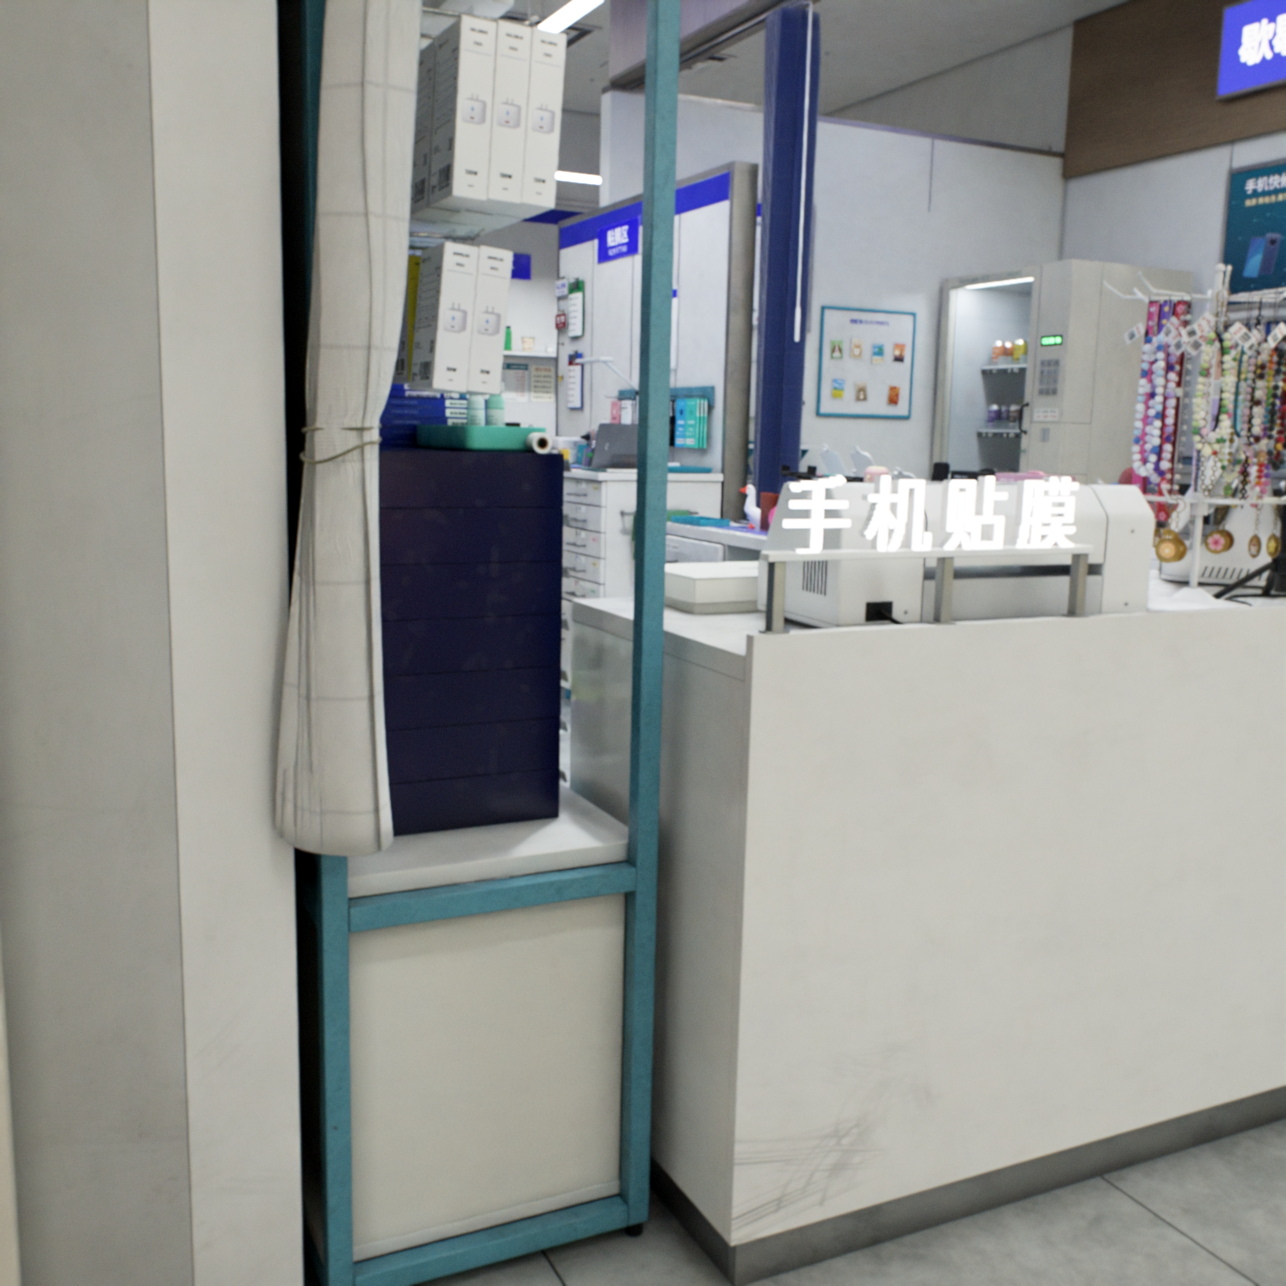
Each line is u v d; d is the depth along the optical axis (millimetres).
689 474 4686
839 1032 1591
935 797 1600
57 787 1297
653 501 1545
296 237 1498
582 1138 1677
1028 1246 1706
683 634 1609
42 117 1201
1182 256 6201
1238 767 1836
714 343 4762
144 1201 1402
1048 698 1657
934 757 1589
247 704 1367
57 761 1294
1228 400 1783
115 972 1351
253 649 1361
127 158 1237
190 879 1370
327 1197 1502
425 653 1615
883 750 1553
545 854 1589
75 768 1302
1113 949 1782
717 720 1534
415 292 1556
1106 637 1685
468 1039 1583
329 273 1261
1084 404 5906
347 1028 1479
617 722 1792
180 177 1260
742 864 1496
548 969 1616
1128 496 1780
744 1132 1551
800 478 3469
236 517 1333
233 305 1299
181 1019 1388
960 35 6993
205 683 1345
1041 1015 1741
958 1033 1679
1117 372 5963
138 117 1236
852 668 1514
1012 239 6757
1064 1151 1832
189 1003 1390
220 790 1369
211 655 1343
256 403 1324
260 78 1278
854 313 6393
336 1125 1492
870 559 1605
